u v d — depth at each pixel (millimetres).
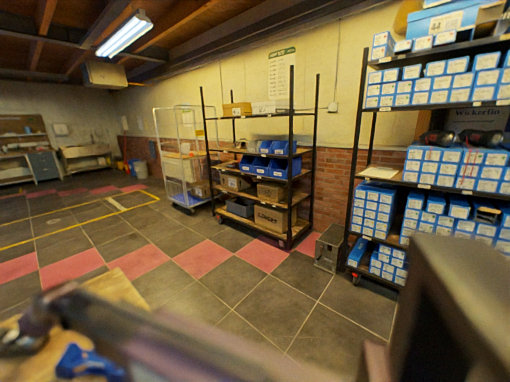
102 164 6796
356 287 1788
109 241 2661
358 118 1463
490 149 1162
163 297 1767
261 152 2173
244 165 2402
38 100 5710
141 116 5825
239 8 2727
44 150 5472
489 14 983
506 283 242
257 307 1636
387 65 1384
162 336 359
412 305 349
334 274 1935
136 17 2049
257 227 2497
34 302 476
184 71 3982
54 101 5951
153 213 3437
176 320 391
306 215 2774
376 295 1701
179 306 1674
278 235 2309
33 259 2355
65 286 510
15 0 2364
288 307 1625
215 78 3490
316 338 1389
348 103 2232
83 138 6575
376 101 1385
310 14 2189
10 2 2397
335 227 2211
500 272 259
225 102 3472
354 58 2094
